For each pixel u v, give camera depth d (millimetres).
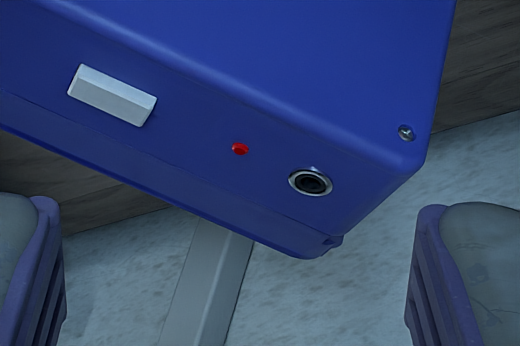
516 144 410
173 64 178
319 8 194
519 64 353
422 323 111
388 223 430
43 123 201
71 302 548
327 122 183
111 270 542
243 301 460
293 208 204
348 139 184
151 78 182
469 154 424
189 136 193
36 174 482
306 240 212
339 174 191
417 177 435
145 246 535
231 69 180
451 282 103
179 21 180
